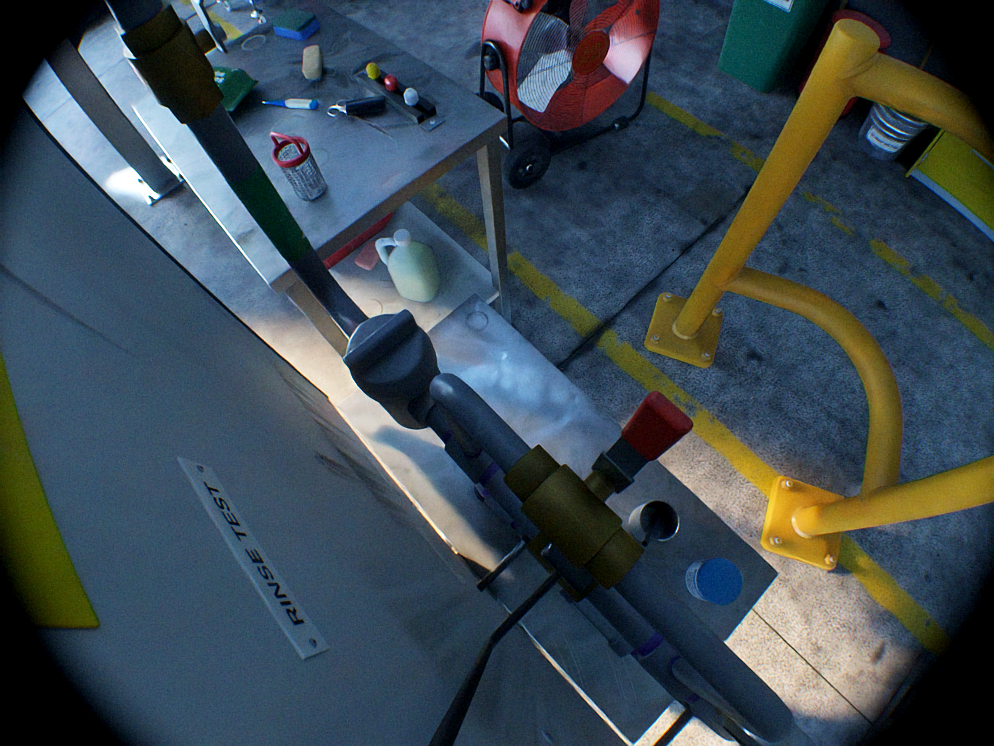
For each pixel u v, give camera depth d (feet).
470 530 2.675
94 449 0.413
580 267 5.728
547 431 2.883
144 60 0.899
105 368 0.553
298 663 0.453
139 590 0.333
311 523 0.847
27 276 0.503
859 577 4.139
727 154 6.370
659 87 7.006
